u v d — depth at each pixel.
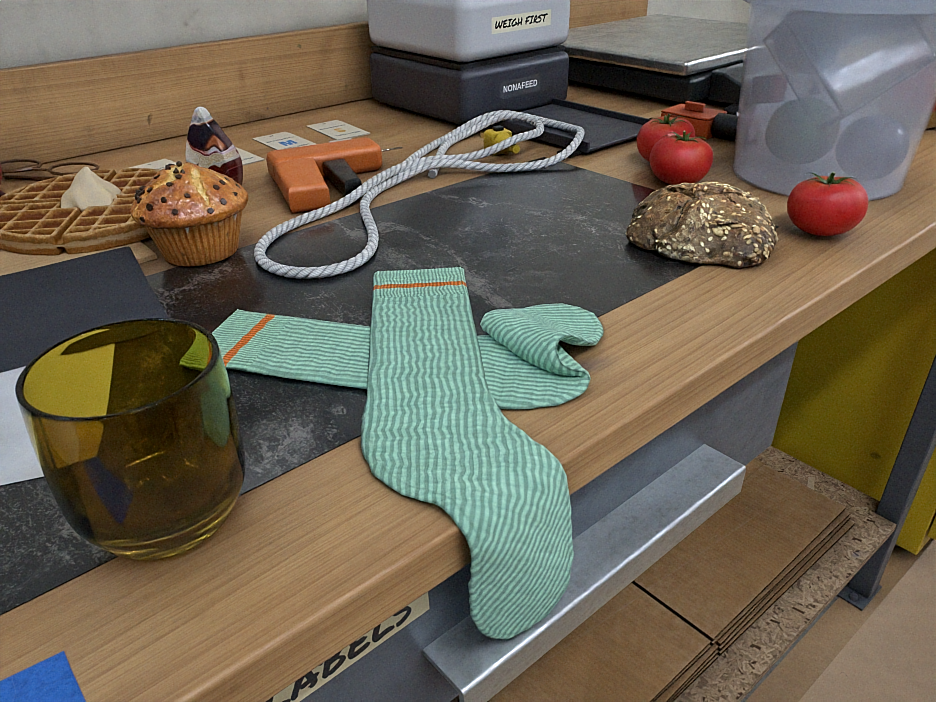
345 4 0.996
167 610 0.298
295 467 0.371
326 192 0.669
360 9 1.013
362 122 0.946
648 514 0.473
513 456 0.365
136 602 0.302
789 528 1.225
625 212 0.659
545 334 0.427
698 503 0.481
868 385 1.390
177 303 0.525
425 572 0.331
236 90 0.927
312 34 0.964
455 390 0.412
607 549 0.448
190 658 0.279
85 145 0.839
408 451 0.373
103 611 0.298
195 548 0.326
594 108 0.925
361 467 0.371
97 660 0.279
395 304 0.507
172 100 0.882
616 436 0.399
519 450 0.369
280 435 0.393
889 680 1.248
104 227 0.601
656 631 1.059
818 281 0.537
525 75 0.925
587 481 0.398
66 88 0.804
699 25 1.177
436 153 0.824
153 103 0.869
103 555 0.323
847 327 1.381
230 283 0.551
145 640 0.286
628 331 0.481
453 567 0.344
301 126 0.935
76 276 0.558
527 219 0.649
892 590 1.408
